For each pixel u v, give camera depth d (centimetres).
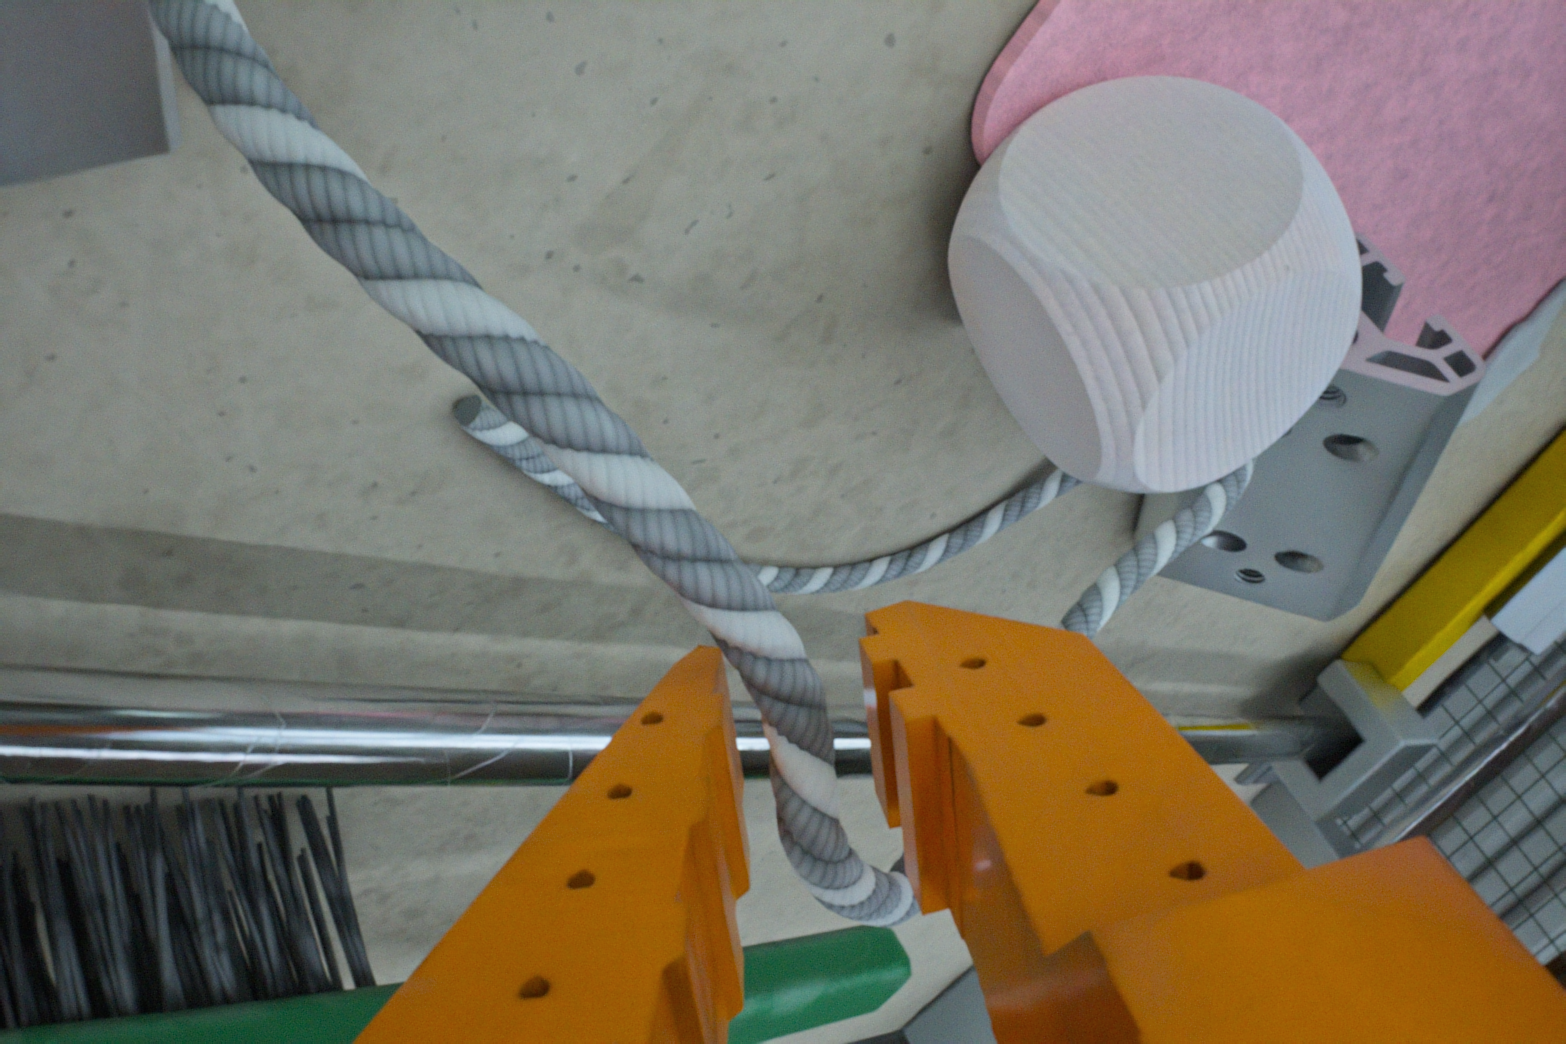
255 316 16.8
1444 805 53.3
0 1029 19.6
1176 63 20.7
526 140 16.9
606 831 8.6
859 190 20.2
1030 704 9.2
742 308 21.0
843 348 22.8
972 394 25.6
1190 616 39.1
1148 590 36.2
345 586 21.4
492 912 7.9
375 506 20.4
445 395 19.4
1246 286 17.2
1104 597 18.7
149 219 15.1
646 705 10.2
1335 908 5.4
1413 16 22.4
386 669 23.5
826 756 10.1
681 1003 7.4
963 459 27.1
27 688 15.4
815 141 19.1
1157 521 31.1
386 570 21.6
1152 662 40.4
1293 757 42.4
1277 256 17.2
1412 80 23.9
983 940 8.9
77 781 16.1
